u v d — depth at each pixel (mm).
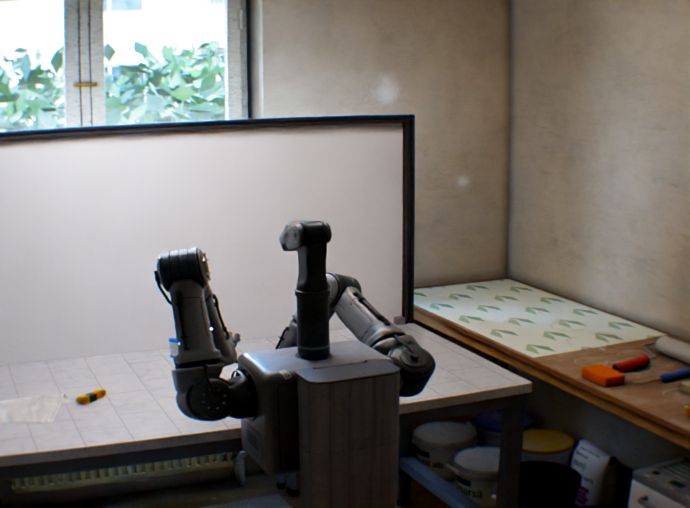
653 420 2354
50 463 2219
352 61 3507
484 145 3800
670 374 2596
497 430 3716
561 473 3220
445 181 3768
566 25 3399
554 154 3581
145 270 2964
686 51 2857
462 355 2954
